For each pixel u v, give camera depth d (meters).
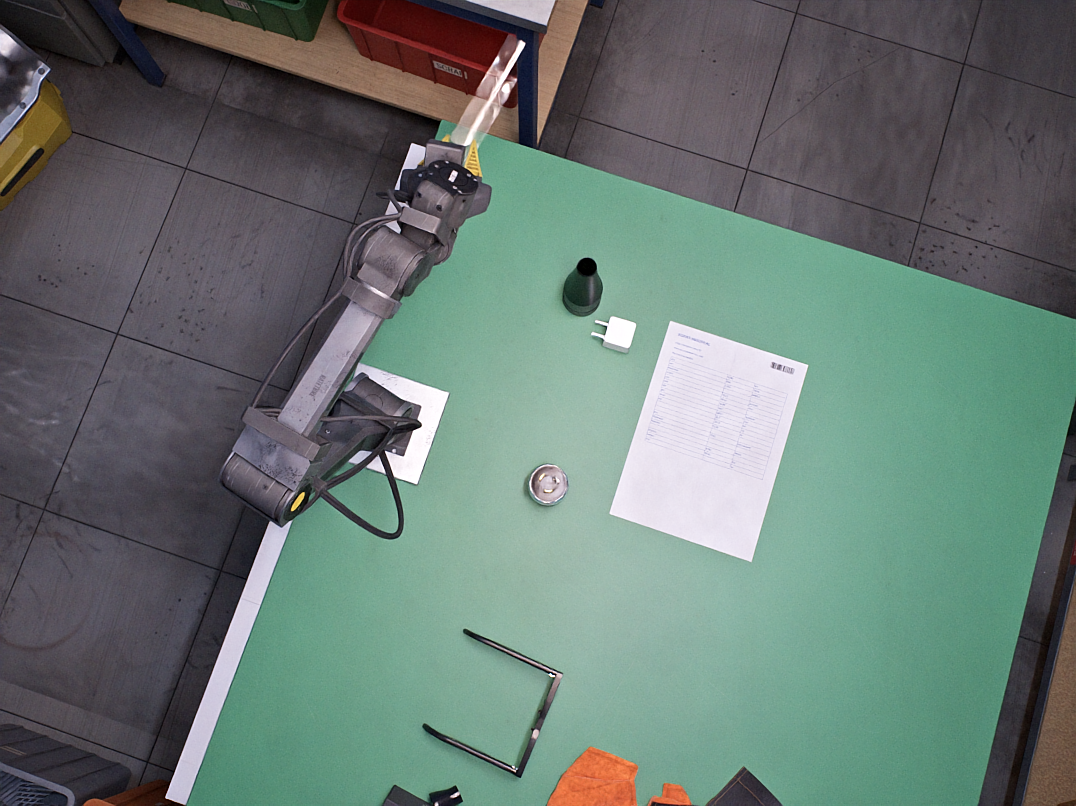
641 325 1.583
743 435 1.553
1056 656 2.125
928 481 1.541
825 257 1.604
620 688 1.486
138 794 2.005
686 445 1.550
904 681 1.489
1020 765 2.207
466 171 1.160
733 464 1.545
